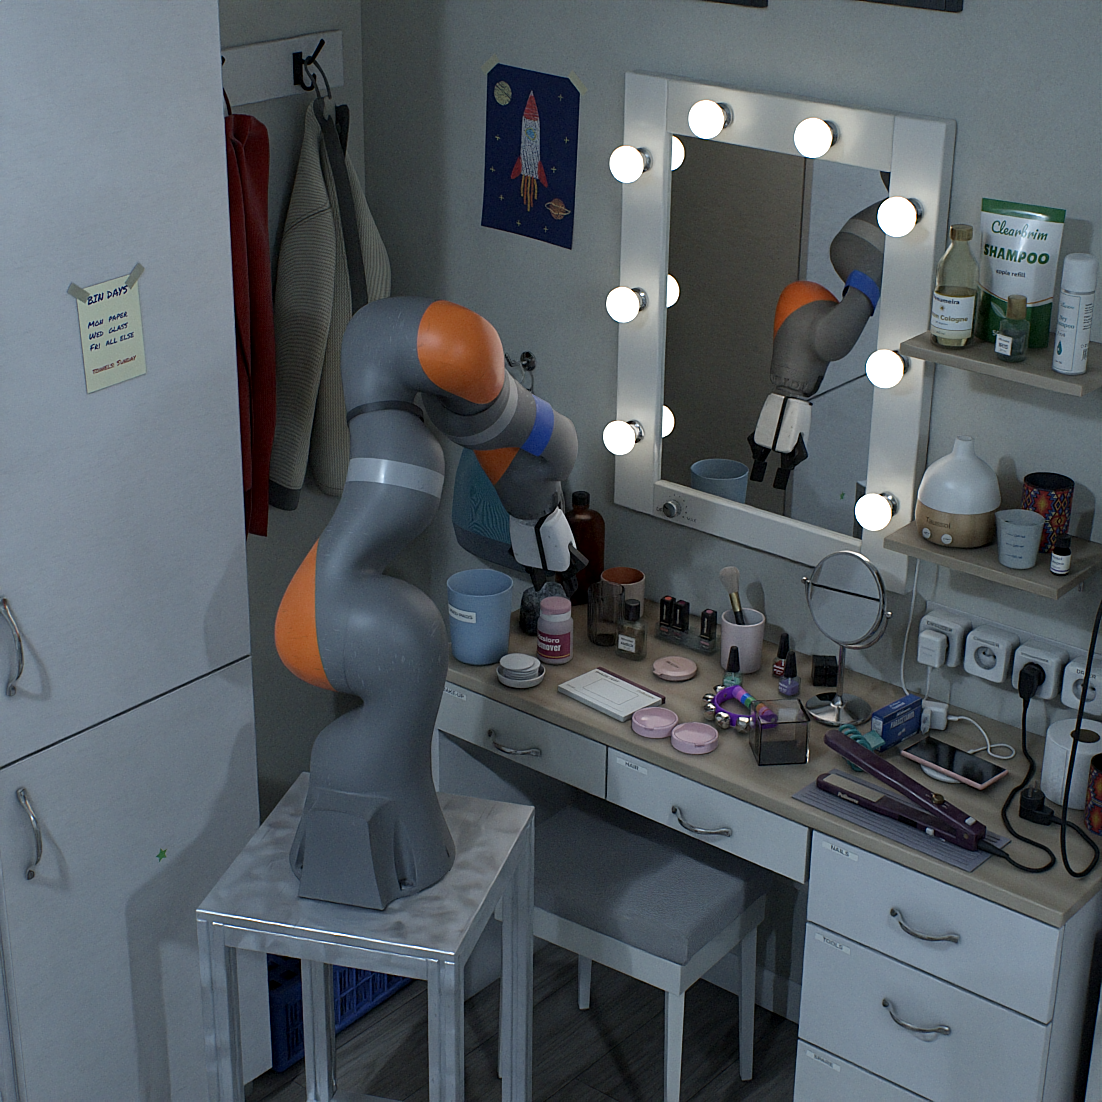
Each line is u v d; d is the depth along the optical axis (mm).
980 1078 3043
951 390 3252
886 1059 3152
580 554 3382
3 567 2839
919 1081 3122
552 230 3682
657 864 3515
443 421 3040
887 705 3285
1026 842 3028
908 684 3478
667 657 3537
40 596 2904
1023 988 2942
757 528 3540
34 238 2735
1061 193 3030
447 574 4134
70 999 3161
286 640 2831
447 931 2830
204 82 2892
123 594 3027
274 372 3770
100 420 2906
